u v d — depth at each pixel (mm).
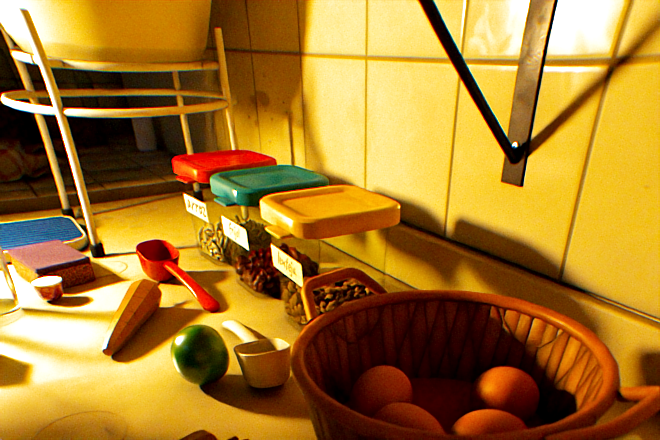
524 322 401
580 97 399
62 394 445
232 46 829
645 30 357
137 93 852
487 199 502
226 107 715
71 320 560
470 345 430
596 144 399
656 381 406
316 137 712
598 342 346
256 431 400
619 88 375
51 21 609
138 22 617
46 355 499
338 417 288
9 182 989
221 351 431
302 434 396
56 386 455
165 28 636
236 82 856
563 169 427
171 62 703
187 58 682
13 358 495
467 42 467
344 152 670
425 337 434
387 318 421
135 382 459
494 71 453
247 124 871
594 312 431
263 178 577
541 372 397
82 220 864
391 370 376
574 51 394
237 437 360
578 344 364
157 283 588
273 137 811
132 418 416
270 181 564
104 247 753
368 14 558
